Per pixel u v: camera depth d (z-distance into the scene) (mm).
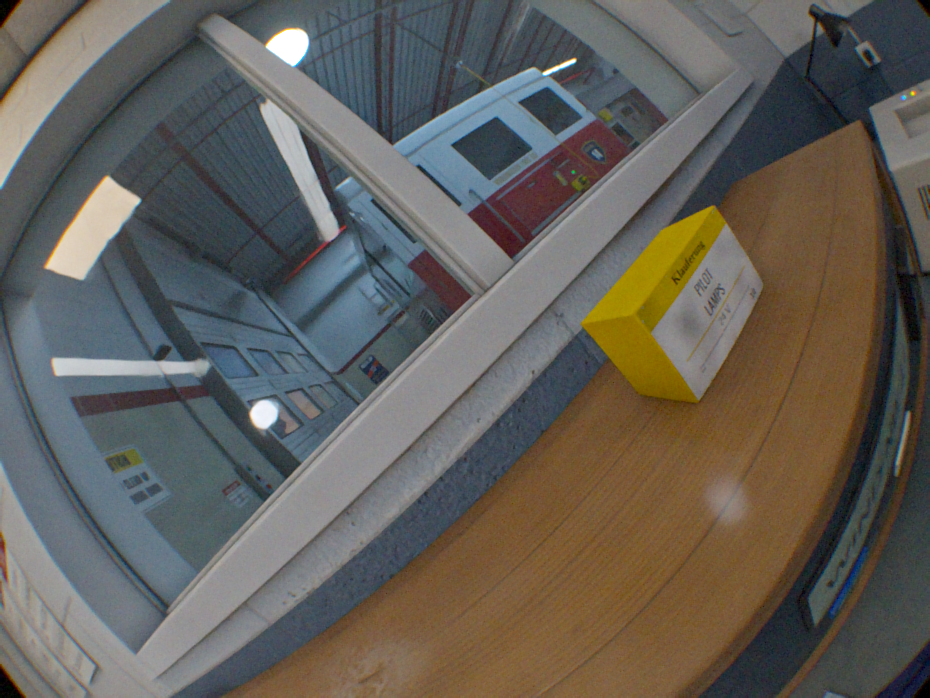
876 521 116
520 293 298
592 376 321
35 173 216
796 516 76
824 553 88
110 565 267
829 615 100
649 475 162
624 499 163
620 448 201
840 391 90
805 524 70
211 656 221
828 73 462
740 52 471
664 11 438
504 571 183
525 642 123
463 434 296
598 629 105
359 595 268
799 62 538
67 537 215
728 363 173
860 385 80
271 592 250
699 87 547
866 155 125
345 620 249
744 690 79
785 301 158
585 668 91
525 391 311
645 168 336
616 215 322
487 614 158
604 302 216
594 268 329
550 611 132
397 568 277
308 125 384
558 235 308
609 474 190
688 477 139
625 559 129
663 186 356
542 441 292
